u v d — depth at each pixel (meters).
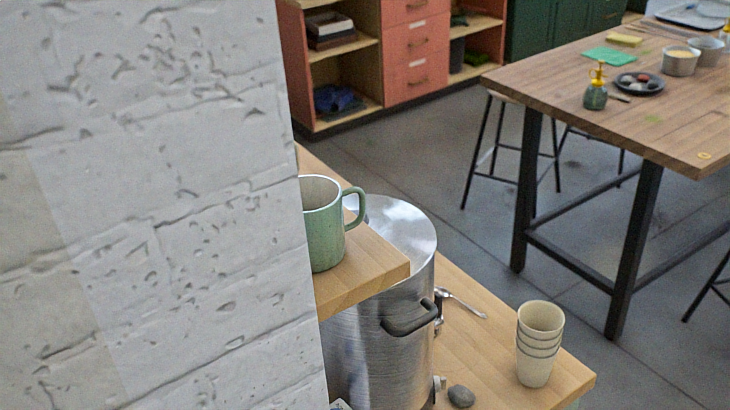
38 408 0.384
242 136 0.379
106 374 0.401
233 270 0.422
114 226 0.358
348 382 0.912
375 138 3.873
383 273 0.704
